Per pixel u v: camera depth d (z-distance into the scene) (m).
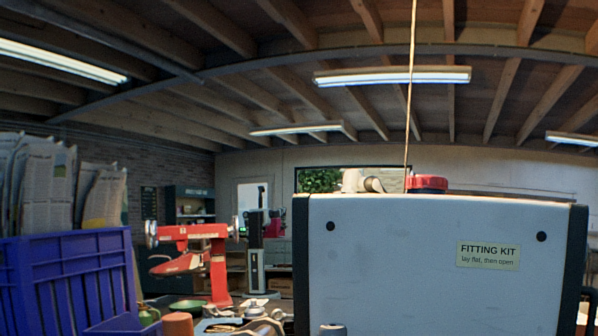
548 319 0.651
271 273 5.971
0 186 0.645
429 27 2.683
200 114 4.702
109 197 0.892
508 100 4.455
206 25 2.182
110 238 0.933
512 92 4.137
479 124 5.800
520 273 0.642
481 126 5.914
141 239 5.651
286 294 5.555
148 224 1.427
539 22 2.402
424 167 6.854
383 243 0.684
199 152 6.834
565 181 6.499
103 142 4.451
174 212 6.106
